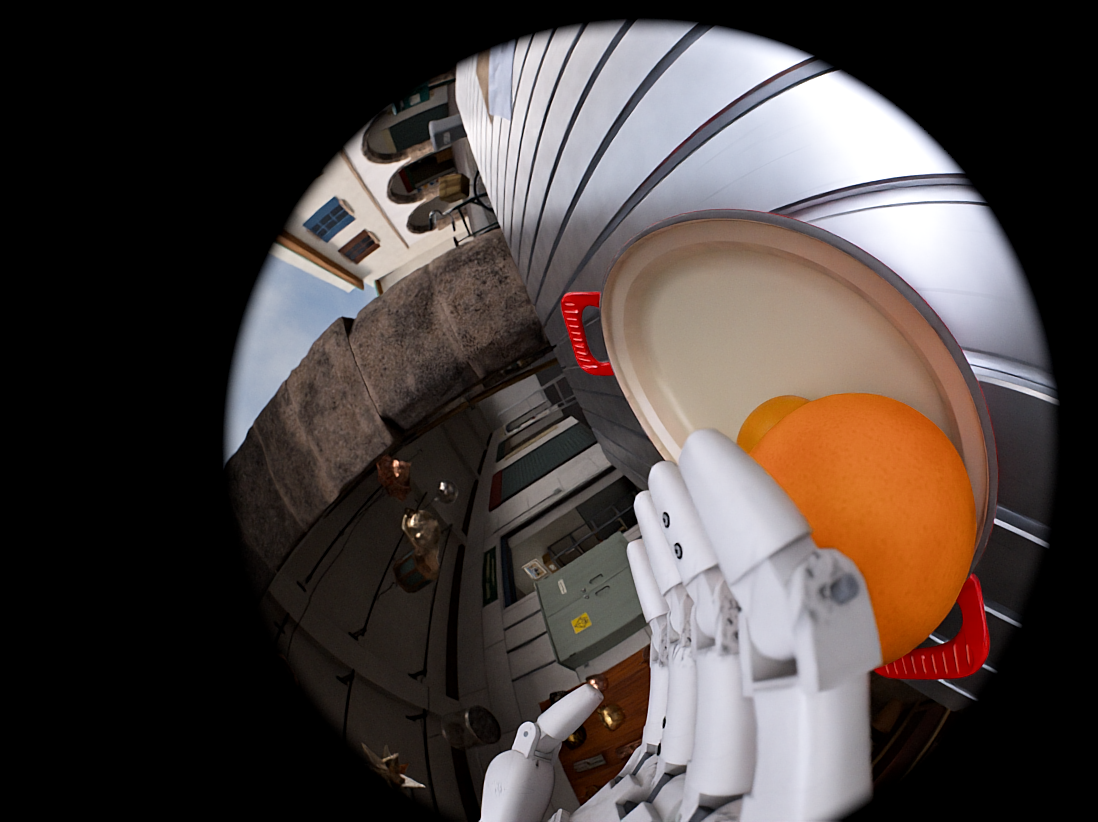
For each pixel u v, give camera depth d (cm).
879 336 6.4
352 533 130.5
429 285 49.8
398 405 54.6
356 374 43.5
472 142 26.2
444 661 149.2
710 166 7.4
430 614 163.6
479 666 154.0
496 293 61.3
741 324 12.5
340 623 65.2
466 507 457.5
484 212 411.4
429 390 59.6
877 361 7.0
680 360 19.3
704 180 8.3
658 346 20.8
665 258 12.0
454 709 102.1
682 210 10.8
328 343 33.8
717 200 8.8
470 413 887.3
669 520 5.4
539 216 25.4
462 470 541.0
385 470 161.5
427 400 61.5
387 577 151.3
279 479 24.5
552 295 39.0
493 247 55.8
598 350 34.8
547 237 27.2
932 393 5.1
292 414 28.5
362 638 77.7
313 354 30.7
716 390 17.6
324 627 44.9
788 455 5.9
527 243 35.2
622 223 15.2
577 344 22.5
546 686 133.8
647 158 9.3
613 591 181.7
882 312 5.2
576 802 46.7
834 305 7.5
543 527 376.2
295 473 30.9
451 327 57.9
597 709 108.1
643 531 7.5
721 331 14.0
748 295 10.9
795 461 5.6
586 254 22.3
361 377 44.7
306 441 34.2
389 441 54.5
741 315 12.1
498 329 65.2
